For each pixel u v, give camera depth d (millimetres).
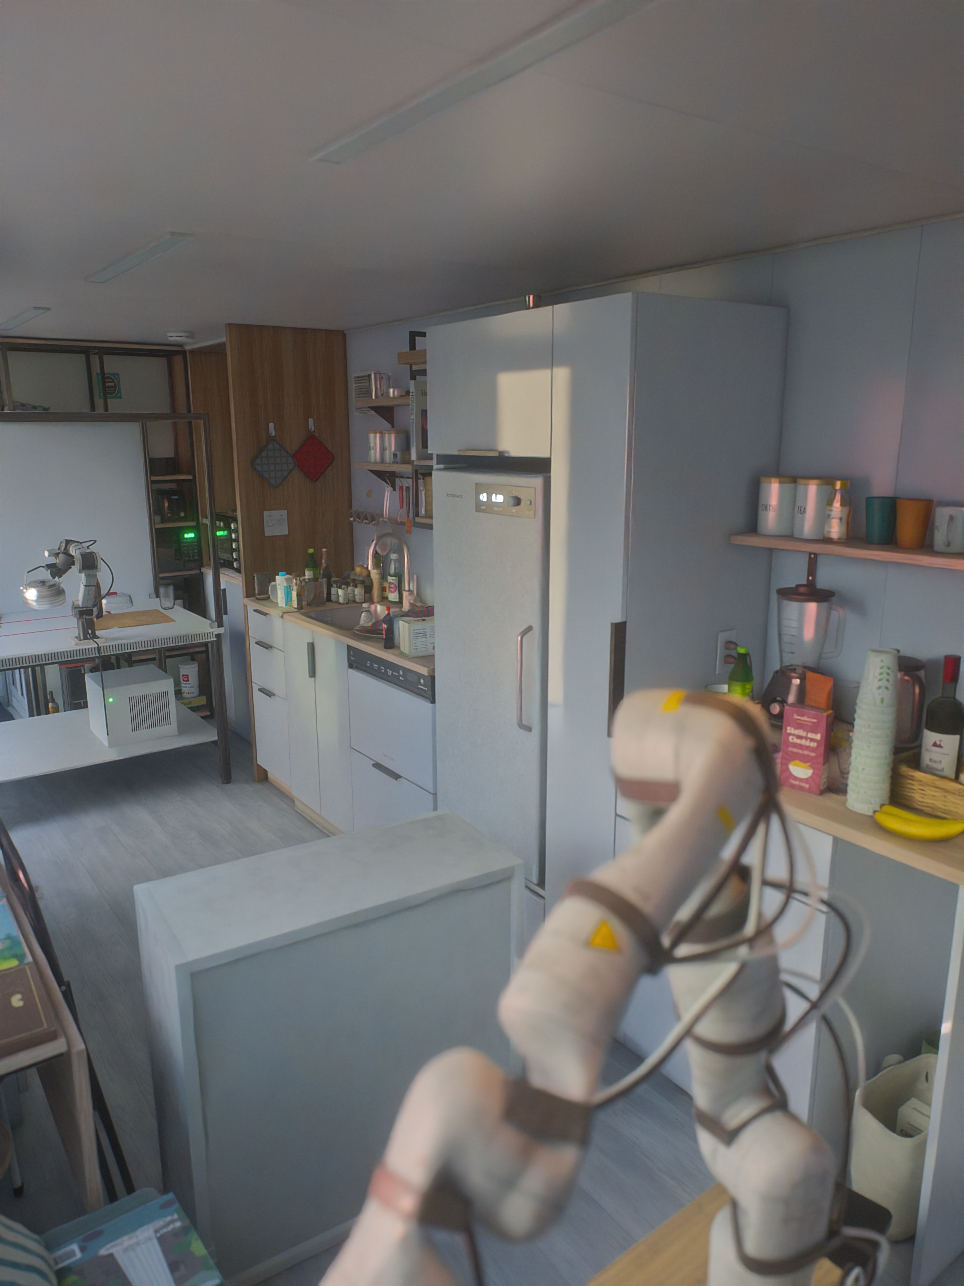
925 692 2053
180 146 1527
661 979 2315
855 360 2275
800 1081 1997
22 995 1538
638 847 610
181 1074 1713
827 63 1195
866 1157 1946
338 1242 1956
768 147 1549
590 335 2205
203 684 5613
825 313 2324
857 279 2243
